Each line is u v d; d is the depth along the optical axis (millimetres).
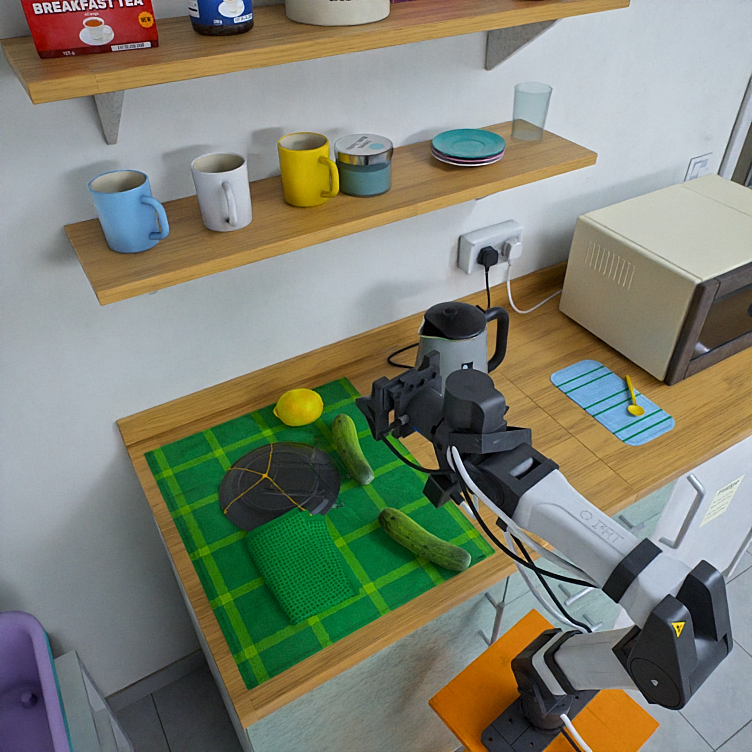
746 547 1981
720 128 1732
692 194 1528
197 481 1212
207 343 1267
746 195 1523
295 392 1293
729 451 1425
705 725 1738
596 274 1457
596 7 1023
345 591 1010
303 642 974
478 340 1207
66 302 1077
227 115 1043
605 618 1640
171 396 1293
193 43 814
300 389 1303
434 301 1533
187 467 1239
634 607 650
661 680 642
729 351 1441
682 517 1513
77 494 1307
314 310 1360
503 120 1339
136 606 1587
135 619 1612
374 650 987
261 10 953
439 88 1218
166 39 830
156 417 1282
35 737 1244
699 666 640
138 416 1260
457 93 1245
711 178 1596
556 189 1535
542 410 1355
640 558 655
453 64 1205
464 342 1194
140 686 1765
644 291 1356
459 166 1167
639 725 946
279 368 1377
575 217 1628
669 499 1401
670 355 1356
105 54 778
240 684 928
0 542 1276
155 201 888
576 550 698
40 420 1173
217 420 1337
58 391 1160
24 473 1217
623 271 1387
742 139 1779
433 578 1056
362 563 1077
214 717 1759
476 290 1588
